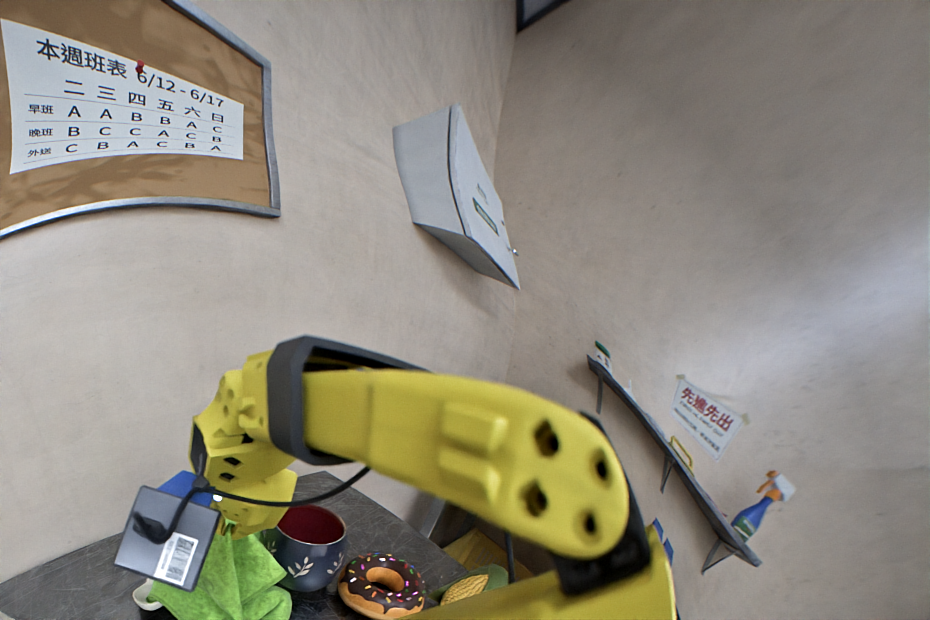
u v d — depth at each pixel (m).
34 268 0.154
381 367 0.089
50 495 0.366
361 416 0.061
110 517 0.440
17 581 0.382
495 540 1.072
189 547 0.145
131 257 0.198
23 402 0.268
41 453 0.322
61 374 0.270
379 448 0.057
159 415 0.370
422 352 0.478
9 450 0.296
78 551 0.417
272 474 0.180
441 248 0.235
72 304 0.215
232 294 0.283
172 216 0.162
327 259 0.269
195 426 0.150
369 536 0.434
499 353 0.574
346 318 0.366
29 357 0.236
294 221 0.202
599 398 0.297
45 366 0.253
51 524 0.394
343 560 0.319
